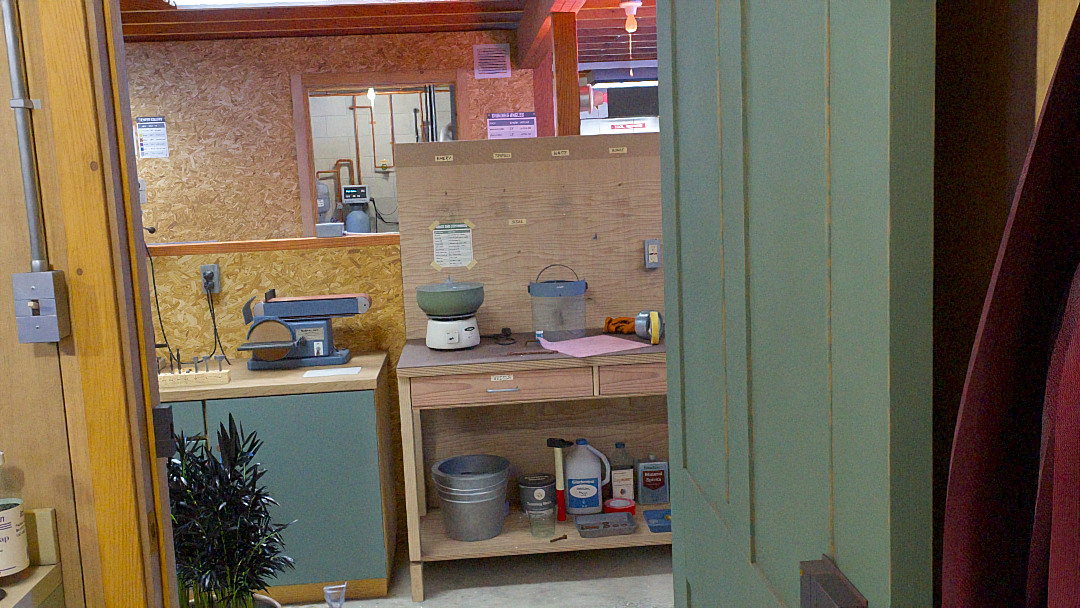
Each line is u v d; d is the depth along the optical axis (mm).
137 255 1644
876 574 816
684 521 1598
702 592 1492
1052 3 773
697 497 1488
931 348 768
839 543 897
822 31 877
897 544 787
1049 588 609
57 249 1591
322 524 3497
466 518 3647
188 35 6051
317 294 3937
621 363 3464
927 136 747
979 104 888
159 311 3861
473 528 3657
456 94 6137
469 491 3618
